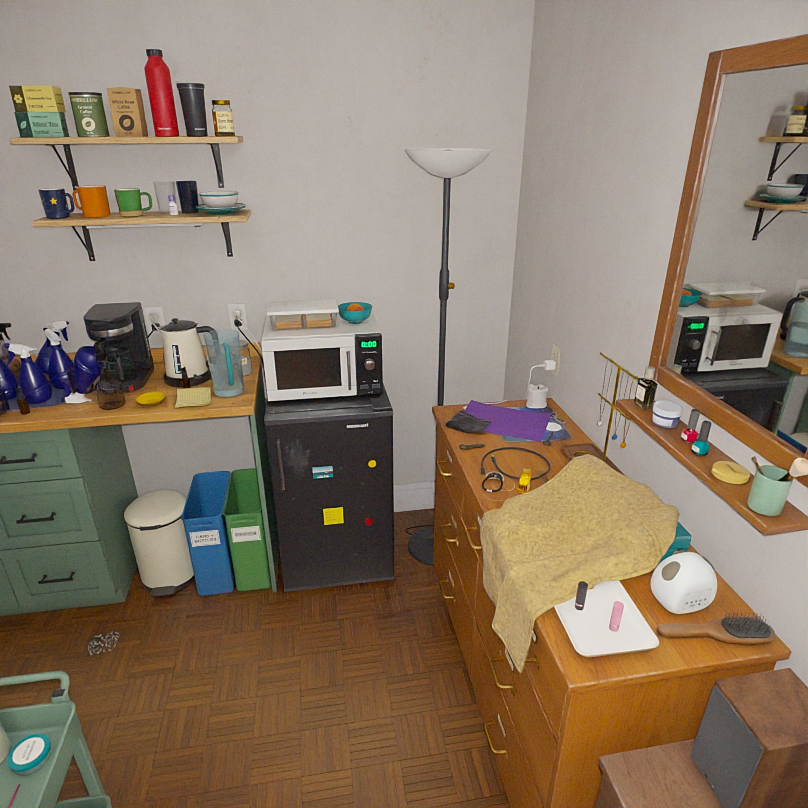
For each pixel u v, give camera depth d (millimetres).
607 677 1063
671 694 1133
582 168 1844
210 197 2049
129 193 2000
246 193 2216
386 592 2441
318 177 2235
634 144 1548
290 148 2175
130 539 2515
